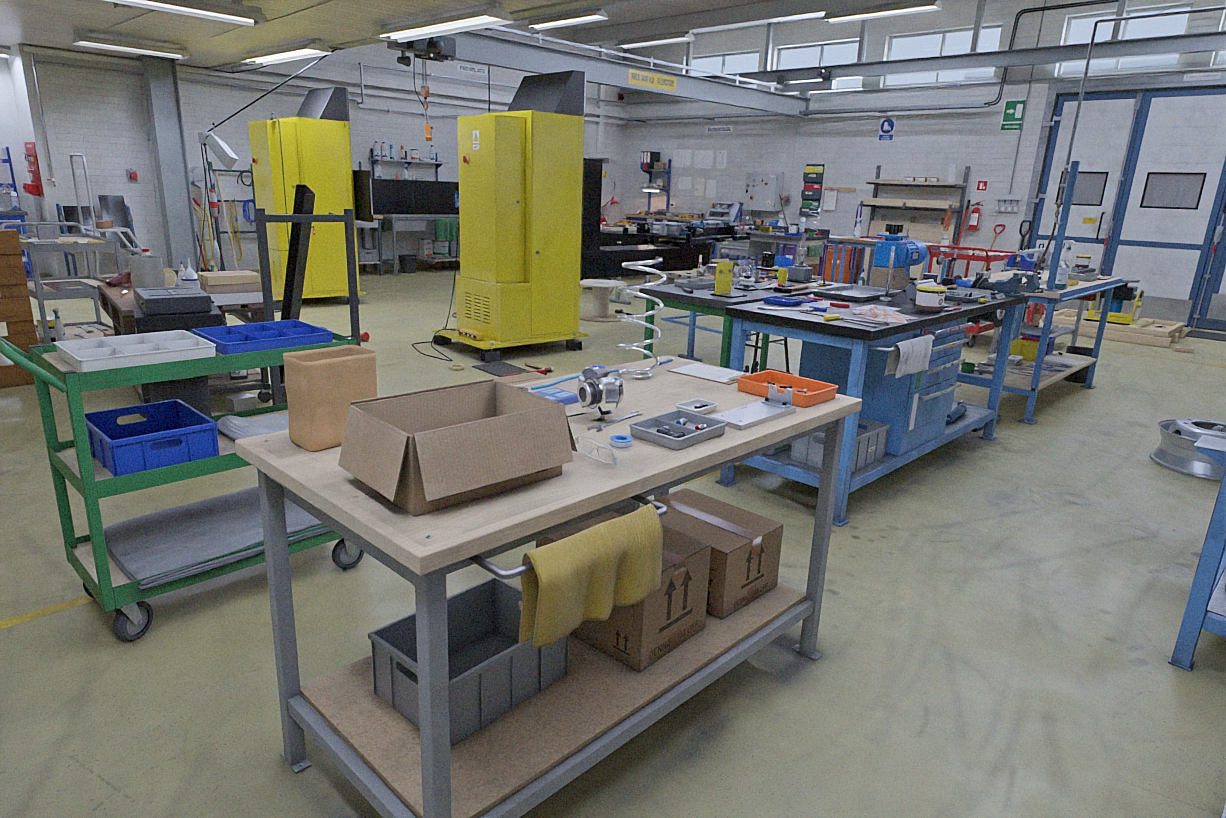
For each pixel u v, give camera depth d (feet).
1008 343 15.163
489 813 5.162
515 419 4.790
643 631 6.507
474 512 4.580
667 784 6.350
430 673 4.389
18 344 16.628
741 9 37.035
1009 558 10.578
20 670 7.481
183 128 30.268
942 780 6.522
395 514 4.512
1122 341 27.313
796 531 11.142
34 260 16.843
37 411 15.158
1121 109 31.170
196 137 32.143
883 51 37.233
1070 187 15.707
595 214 22.894
